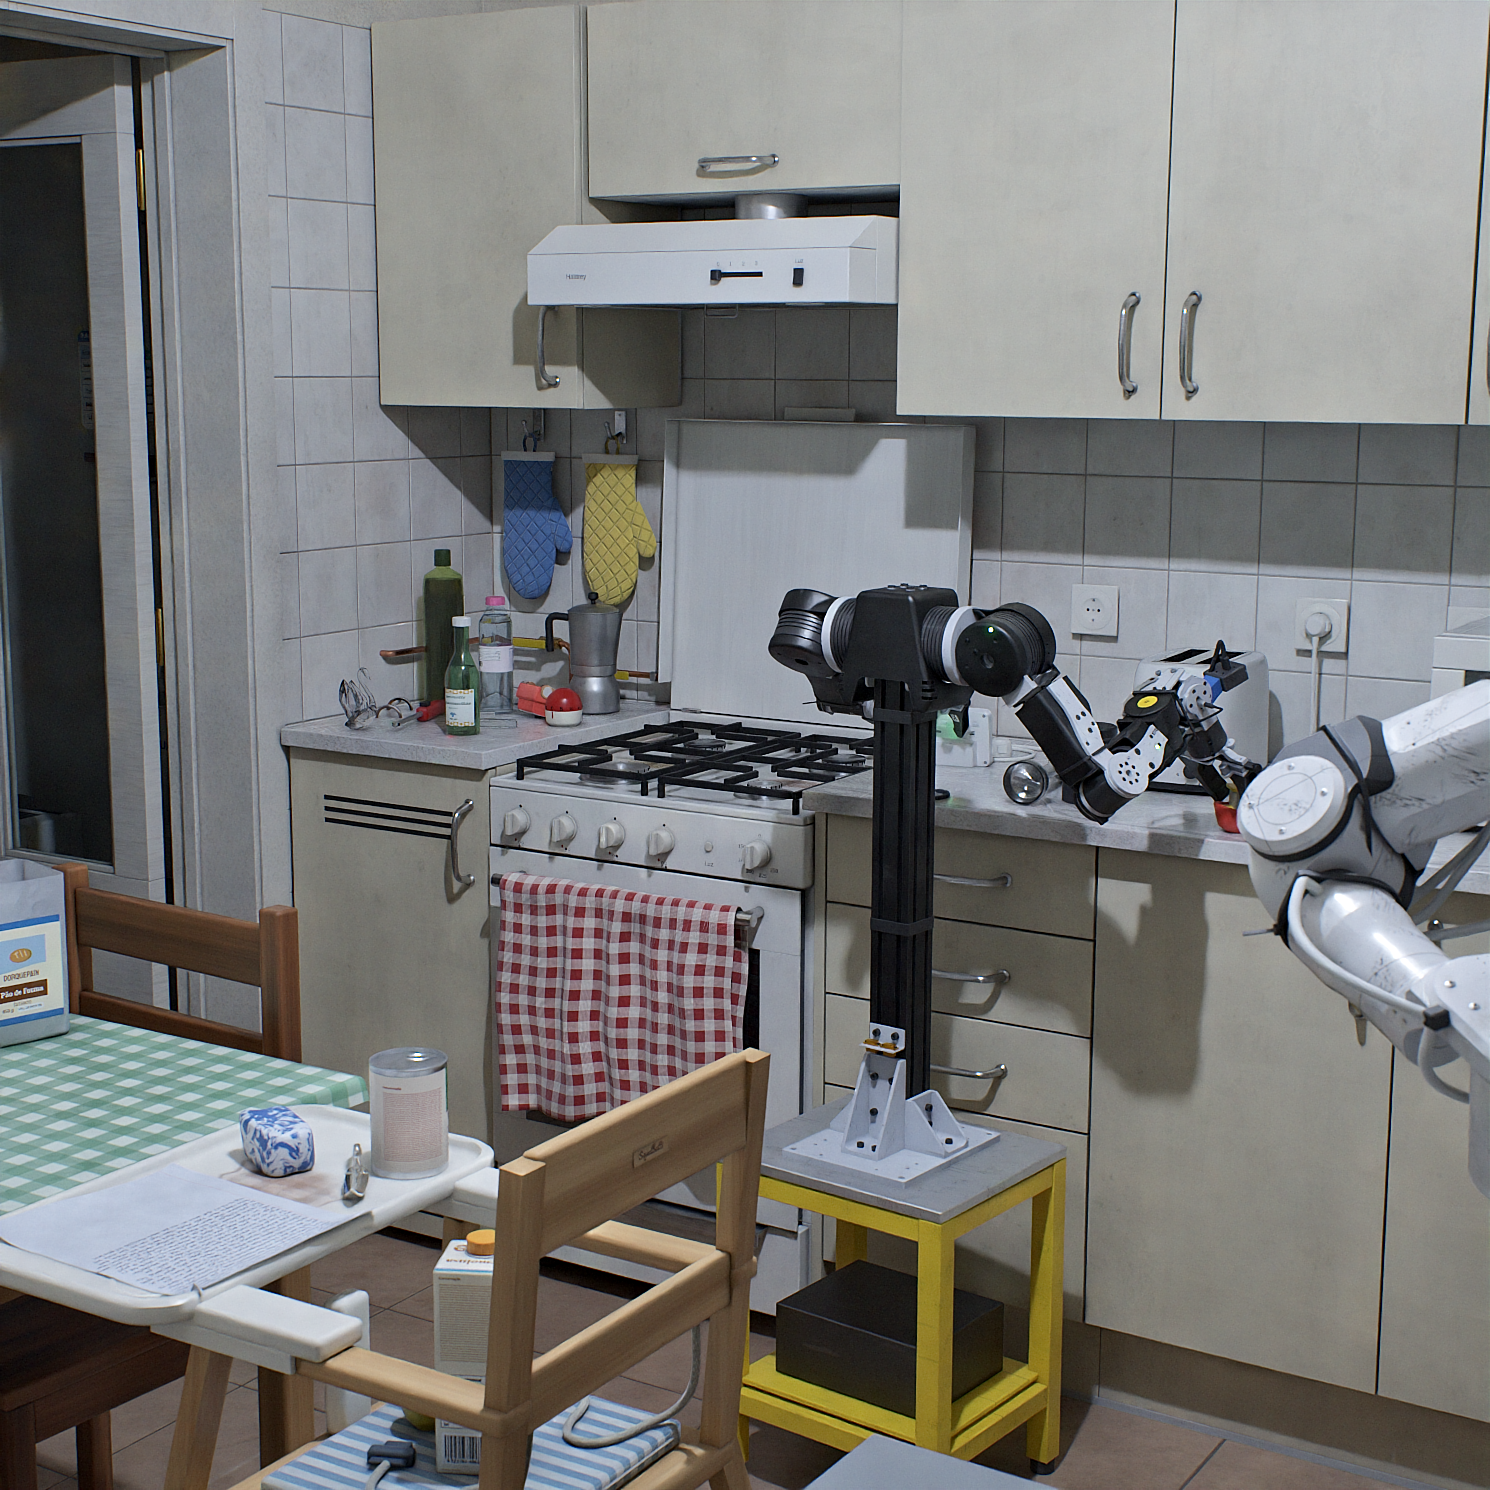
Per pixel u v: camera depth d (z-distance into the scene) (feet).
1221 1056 10.311
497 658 13.400
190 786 13.056
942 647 9.540
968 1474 5.370
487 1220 7.100
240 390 12.485
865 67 11.506
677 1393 11.232
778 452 13.106
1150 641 12.216
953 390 11.423
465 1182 7.158
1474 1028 4.448
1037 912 10.701
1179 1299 10.593
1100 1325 10.831
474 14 12.653
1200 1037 10.352
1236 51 10.436
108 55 12.430
